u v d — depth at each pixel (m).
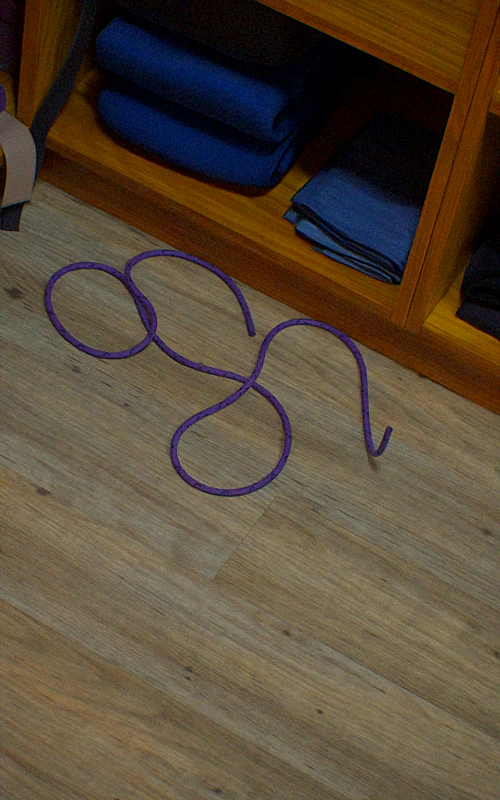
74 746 2.017
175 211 2.422
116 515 2.215
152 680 2.082
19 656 2.078
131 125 2.409
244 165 2.381
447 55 2.099
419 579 2.215
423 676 2.132
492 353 2.317
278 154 2.380
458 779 2.054
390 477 2.305
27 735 2.018
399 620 2.175
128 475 2.254
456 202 2.180
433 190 2.186
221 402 2.331
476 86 2.062
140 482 2.250
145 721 2.048
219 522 2.228
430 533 2.259
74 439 2.276
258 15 2.233
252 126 2.314
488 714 2.111
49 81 2.441
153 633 2.120
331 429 2.339
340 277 2.362
